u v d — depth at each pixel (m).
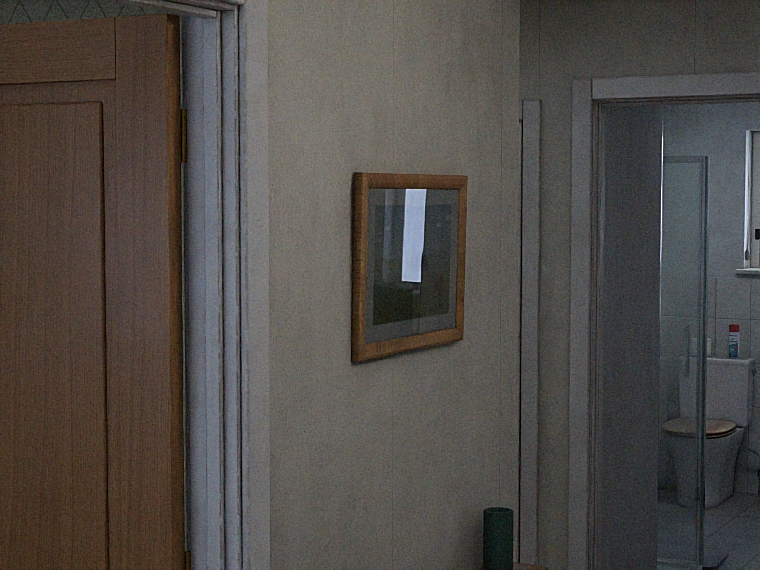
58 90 2.461
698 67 4.466
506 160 3.315
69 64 2.433
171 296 2.378
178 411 2.408
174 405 2.396
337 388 2.665
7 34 2.488
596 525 4.753
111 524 2.468
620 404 5.135
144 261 2.390
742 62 4.398
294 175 2.508
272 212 2.450
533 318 4.773
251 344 2.378
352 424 2.719
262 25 2.375
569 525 4.753
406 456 2.920
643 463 5.389
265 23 2.383
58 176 2.463
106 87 2.416
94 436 2.464
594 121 4.642
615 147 4.997
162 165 2.363
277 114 2.454
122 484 2.439
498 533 3.150
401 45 2.842
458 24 3.067
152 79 2.361
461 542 3.167
